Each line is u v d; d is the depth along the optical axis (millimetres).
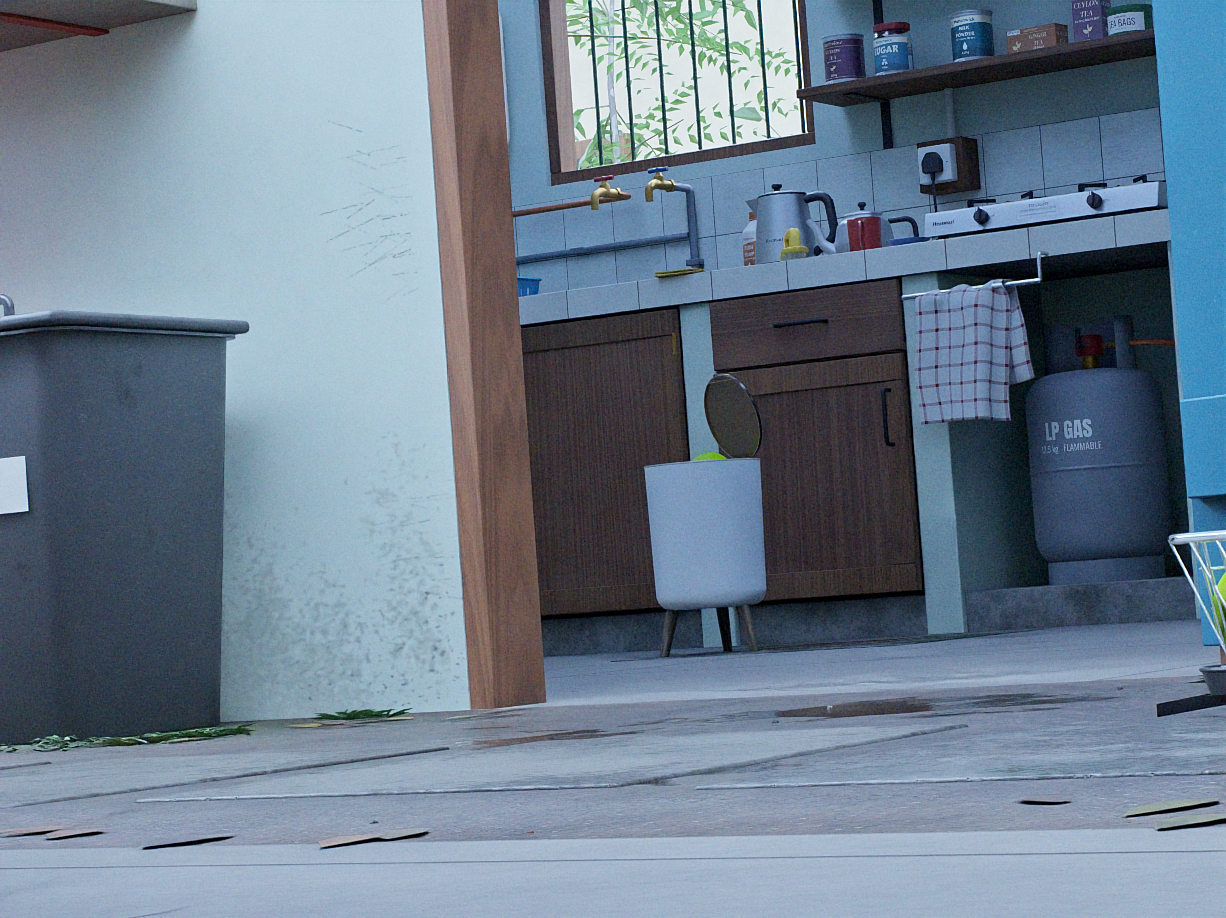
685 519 6221
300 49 4183
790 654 5843
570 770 2411
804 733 2734
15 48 4462
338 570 4149
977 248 6705
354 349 4133
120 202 4361
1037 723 2692
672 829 1782
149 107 4331
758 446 6333
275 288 4207
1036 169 7216
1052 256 6633
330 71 4155
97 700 3888
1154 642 4918
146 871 1744
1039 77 7222
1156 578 6731
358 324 4130
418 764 2669
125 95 4355
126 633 3937
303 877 1630
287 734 3625
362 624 4127
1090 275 7138
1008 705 3080
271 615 4212
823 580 6910
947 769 2101
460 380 4038
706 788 2112
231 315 4250
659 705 3718
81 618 3873
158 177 4322
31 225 4455
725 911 1310
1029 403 6801
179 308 4301
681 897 1383
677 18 11683
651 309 7213
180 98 4300
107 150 4374
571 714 3638
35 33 4361
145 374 3981
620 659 6465
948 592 6765
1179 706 2585
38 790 2684
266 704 4217
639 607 7177
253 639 4230
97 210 4385
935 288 6781
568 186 7948
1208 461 3399
